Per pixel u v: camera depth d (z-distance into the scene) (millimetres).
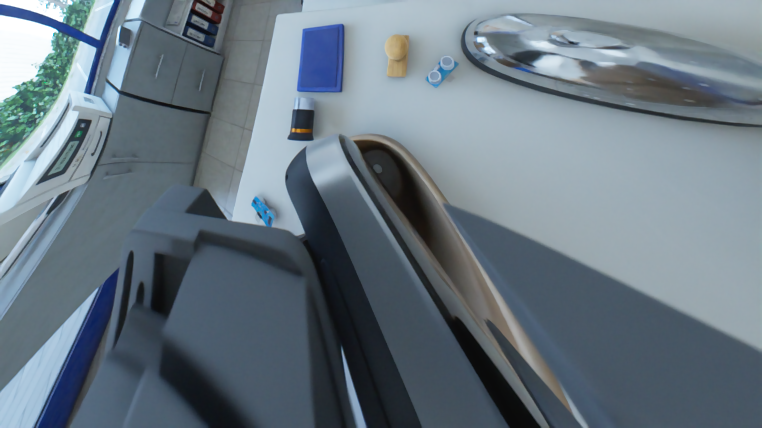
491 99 192
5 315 798
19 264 907
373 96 276
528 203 171
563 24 170
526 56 170
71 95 1023
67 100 1069
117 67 1269
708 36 178
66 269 867
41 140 982
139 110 1178
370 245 76
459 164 187
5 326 803
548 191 170
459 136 192
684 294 155
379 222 78
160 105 1313
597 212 164
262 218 258
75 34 1305
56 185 831
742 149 162
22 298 812
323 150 110
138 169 1060
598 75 158
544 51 165
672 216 160
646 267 158
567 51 161
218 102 1651
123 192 984
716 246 156
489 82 197
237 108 1515
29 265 852
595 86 160
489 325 80
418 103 228
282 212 257
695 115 157
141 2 1443
